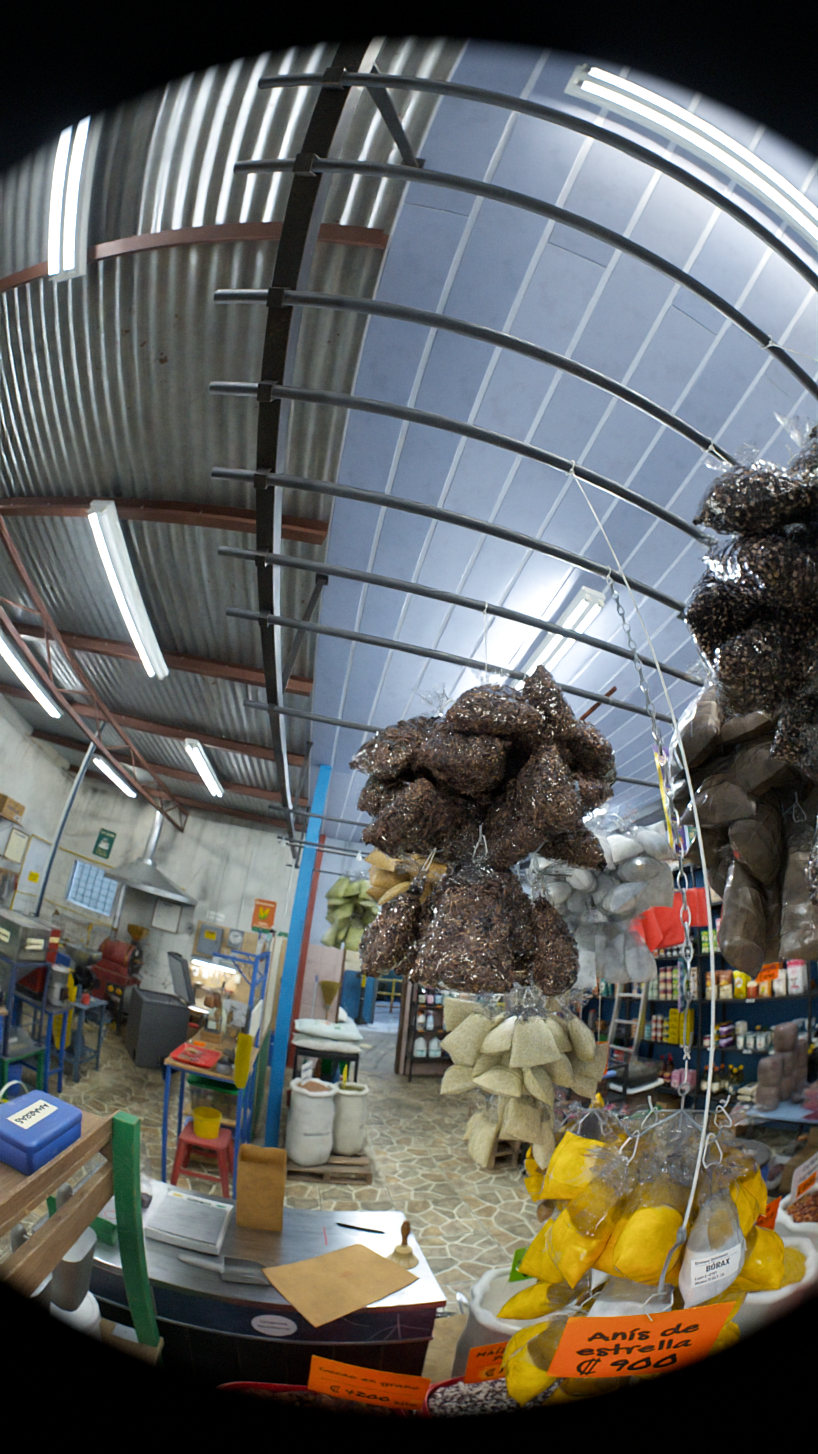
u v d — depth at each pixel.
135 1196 0.235
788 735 0.343
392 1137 2.265
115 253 0.375
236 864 4.990
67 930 3.730
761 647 0.268
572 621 1.691
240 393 0.454
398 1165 1.802
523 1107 0.448
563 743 0.522
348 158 0.300
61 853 4.199
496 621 1.840
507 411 1.011
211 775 3.560
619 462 1.093
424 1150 2.064
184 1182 1.058
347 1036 2.526
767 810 0.462
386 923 0.489
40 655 2.280
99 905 6.213
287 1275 0.274
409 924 0.500
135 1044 2.540
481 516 1.374
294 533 1.383
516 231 0.495
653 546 1.357
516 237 0.512
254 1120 1.983
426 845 0.497
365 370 0.921
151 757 3.732
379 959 0.447
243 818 4.878
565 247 0.512
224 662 2.258
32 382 0.707
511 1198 1.350
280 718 1.376
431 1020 4.299
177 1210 0.373
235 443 1.138
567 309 0.684
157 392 0.906
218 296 0.306
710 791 0.532
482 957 0.363
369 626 1.941
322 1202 1.229
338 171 0.159
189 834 4.989
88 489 1.204
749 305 0.474
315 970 4.568
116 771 4.336
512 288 0.656
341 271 0.633
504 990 0.349
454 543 1.493
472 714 0.457
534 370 0.876
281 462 0.616
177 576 1.702
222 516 1.394
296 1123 1.700
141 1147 1.229
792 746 0.341
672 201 0.279
